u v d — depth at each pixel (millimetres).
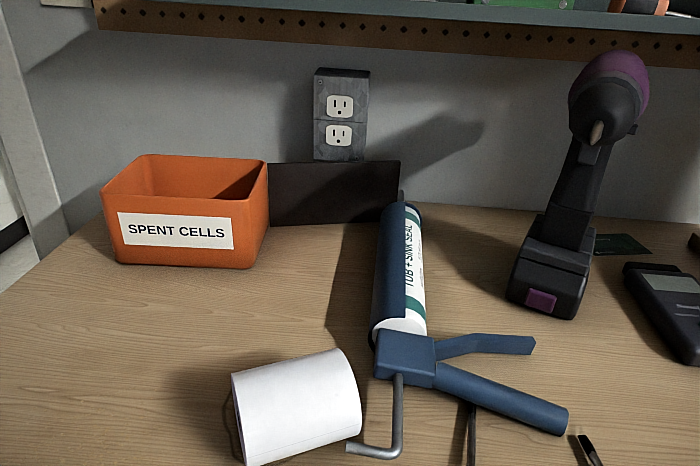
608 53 429
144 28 585
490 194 690
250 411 290
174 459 321
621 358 430
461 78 610
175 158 575
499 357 423
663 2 457
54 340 413
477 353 426
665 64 558
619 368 419
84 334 422
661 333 457
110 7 575
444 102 627
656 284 496
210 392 372
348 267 537
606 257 587
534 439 350
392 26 561
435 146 660
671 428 365
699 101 601
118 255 510
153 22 580
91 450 324
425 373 362
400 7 444
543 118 628
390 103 634
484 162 666
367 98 589
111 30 589
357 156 622
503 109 626
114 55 631
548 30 549
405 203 577
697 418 375
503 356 424
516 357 424
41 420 342
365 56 606
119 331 427
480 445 343
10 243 2115
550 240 474
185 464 318
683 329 434
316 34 572
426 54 598
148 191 593
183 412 355
